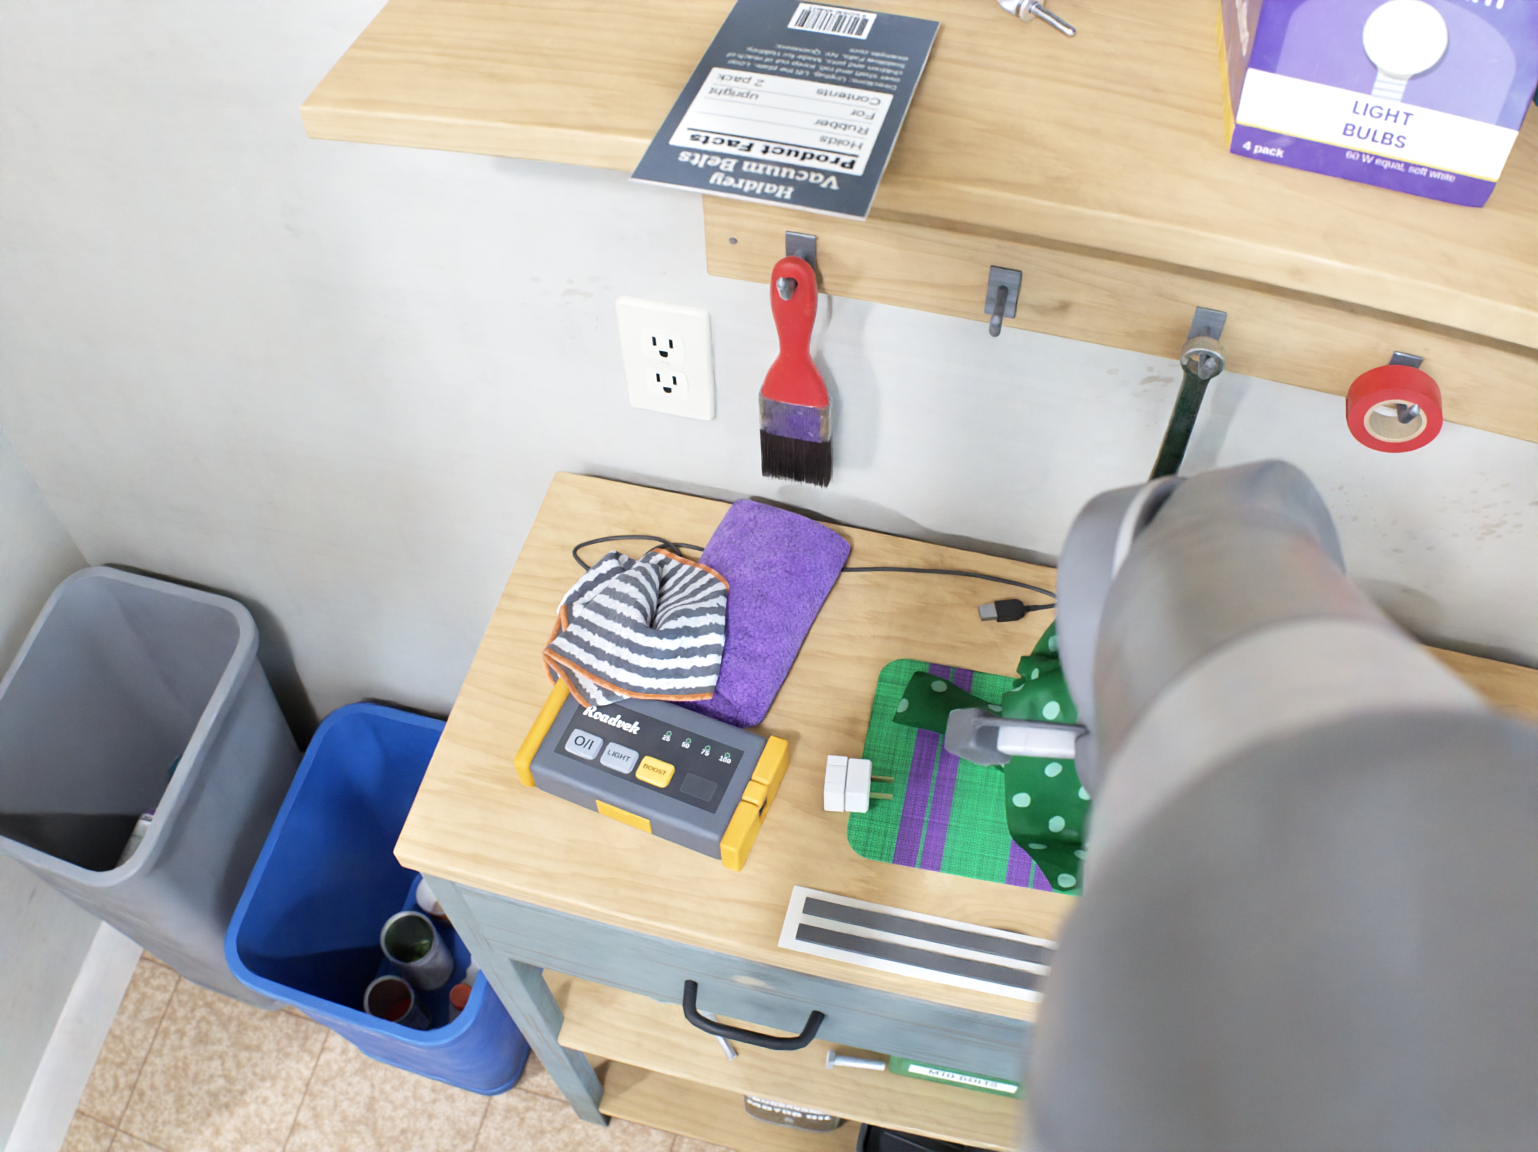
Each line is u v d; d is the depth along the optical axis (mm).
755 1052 1276
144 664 1565
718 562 987
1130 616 288
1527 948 99
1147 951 123
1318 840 118
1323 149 513
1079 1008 128
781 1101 1255
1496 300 480
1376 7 452
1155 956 121
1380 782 121
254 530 1346
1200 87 560
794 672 970
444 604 1361
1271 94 499
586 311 955
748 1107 1492
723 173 507
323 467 1213
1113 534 384
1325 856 116
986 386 912
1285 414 853
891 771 921
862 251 820
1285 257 497
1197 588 260
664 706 915
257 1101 1637
